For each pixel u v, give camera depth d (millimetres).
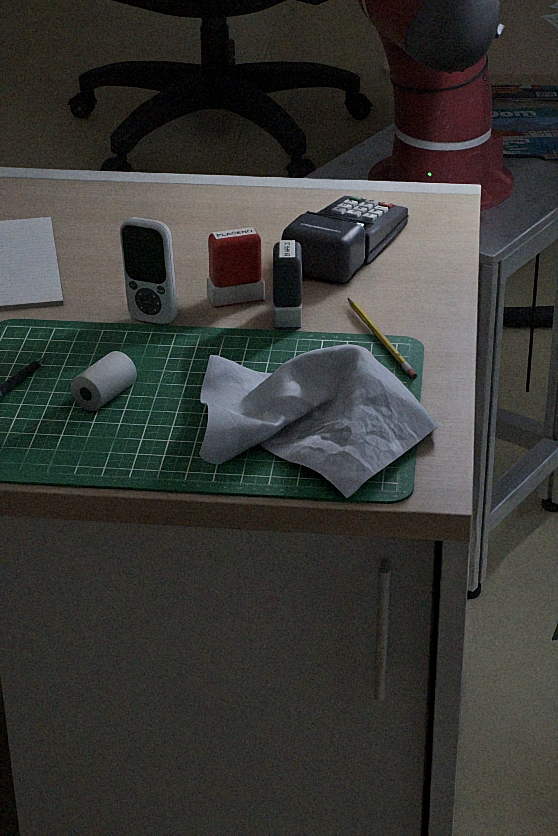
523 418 2831
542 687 2485
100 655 1732
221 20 4012
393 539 1621
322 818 1817
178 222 2050
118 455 1624
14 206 2091
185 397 1710
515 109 3859
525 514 2844
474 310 1862
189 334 1817
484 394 2455
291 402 1639
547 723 2421
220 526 1579
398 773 1773
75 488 1584
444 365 1765
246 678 1728
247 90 3995
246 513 1569
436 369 1759
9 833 2253
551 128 3767
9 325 1836
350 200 2021
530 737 2398
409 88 2416
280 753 1775
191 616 1694
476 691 2479
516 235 2393
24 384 1734
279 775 1791
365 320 1827
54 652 1737
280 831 1833
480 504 2560
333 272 1900
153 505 1575
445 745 1715
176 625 1702
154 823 1846
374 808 1802
